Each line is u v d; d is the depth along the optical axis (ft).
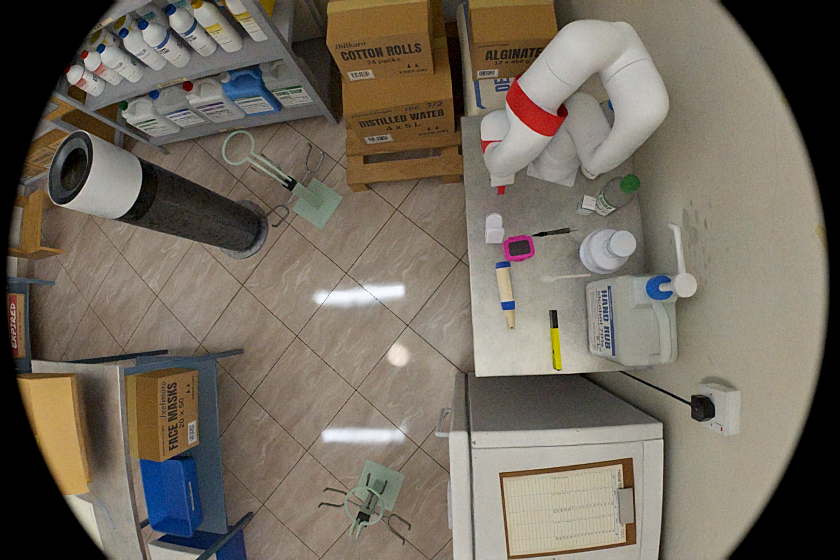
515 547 2.643
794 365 1.486
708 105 2.047
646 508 2.542
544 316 3.064
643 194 3.072
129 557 3.384
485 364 3.101
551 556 2.614
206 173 6.322
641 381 2.971
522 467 2.696
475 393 4.014
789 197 1.480
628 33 1.560
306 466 5.717
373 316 5.737
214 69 4.308
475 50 3.942
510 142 1.971
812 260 1.352
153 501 5.039
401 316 5.678
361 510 4.618
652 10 2.472
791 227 1.490
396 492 5.485
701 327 2.339
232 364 6.001
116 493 3.443
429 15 3.846
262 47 4.210
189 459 5.116
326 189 5.964
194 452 5.245
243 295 6.055
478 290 3.151
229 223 5.210
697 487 2.317
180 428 4.863
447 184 5.723
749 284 1.848
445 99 4.412
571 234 3.080
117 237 6.519
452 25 5.494
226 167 6.272
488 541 2.687
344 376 5.733
